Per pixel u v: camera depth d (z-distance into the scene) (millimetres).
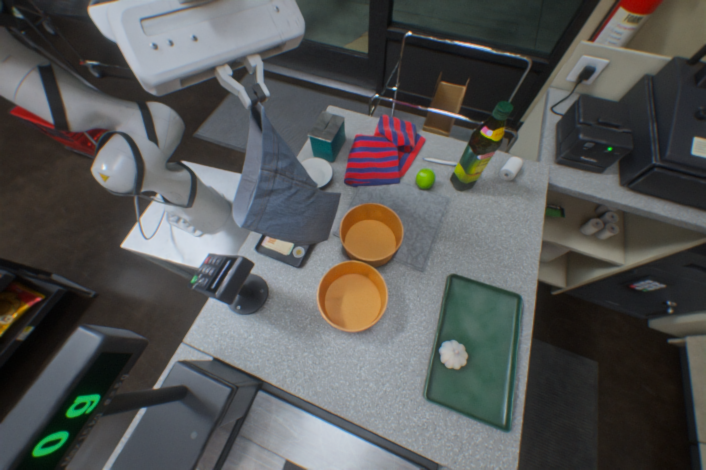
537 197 753
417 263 668
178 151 1963
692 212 797
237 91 316
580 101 831
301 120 2080
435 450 512
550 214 1154
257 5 308
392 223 675
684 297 1152
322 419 540
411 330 605
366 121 885
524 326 606
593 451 1191
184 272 1188
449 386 553
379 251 673
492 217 727
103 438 1230
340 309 616
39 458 237
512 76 1716
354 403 546
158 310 1475
